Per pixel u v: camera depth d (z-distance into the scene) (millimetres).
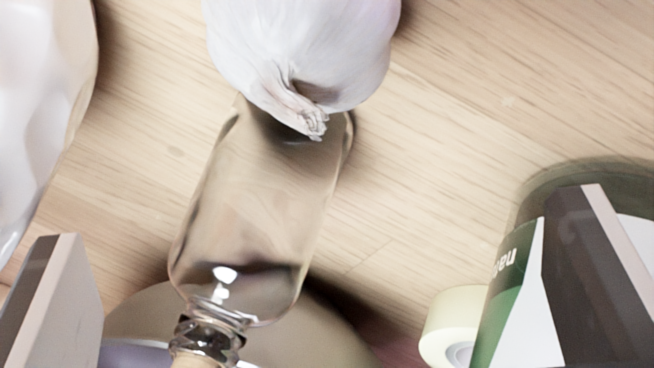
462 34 268
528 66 270
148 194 396
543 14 253
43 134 276
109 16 307
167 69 321
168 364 482
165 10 296
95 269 476
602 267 146
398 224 359
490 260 361
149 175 383
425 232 358
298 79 239
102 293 499
